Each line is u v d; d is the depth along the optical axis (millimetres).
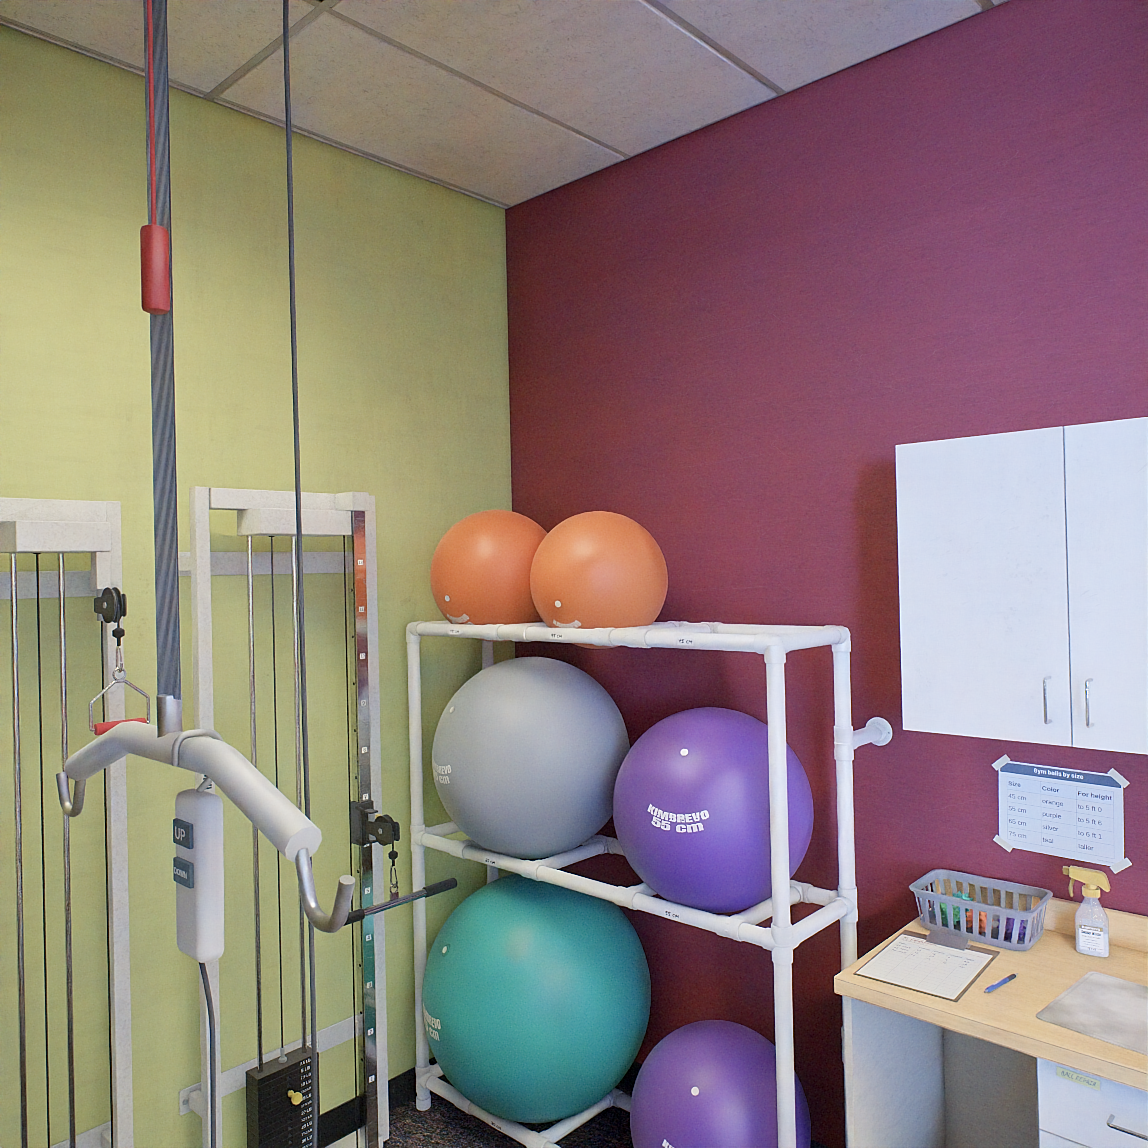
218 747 812
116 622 2305
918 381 2556
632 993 2850
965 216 2465
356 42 2494
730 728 2447
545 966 2748
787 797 2369
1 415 2368
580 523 2735
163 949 2639
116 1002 2410
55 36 2443
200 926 824
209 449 2769
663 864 2364
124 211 2603
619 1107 3166
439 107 2852
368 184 3207
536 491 3577
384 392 3237
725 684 2998
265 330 2911
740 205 2939
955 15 2433
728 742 2402
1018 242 2376
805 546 2797
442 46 2522
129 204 2613
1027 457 2065
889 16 2430
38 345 2435
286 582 2945
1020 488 2075
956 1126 2470
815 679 2779
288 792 2935
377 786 3015
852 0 2358
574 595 2655
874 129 2634
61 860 2449
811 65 2660
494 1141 2993
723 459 2993
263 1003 2858
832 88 2721
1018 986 2019
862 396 2668
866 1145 2151
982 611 2134
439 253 3431
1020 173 2370
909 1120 2325
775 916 2222
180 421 2707
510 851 2870
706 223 3028
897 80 2587
